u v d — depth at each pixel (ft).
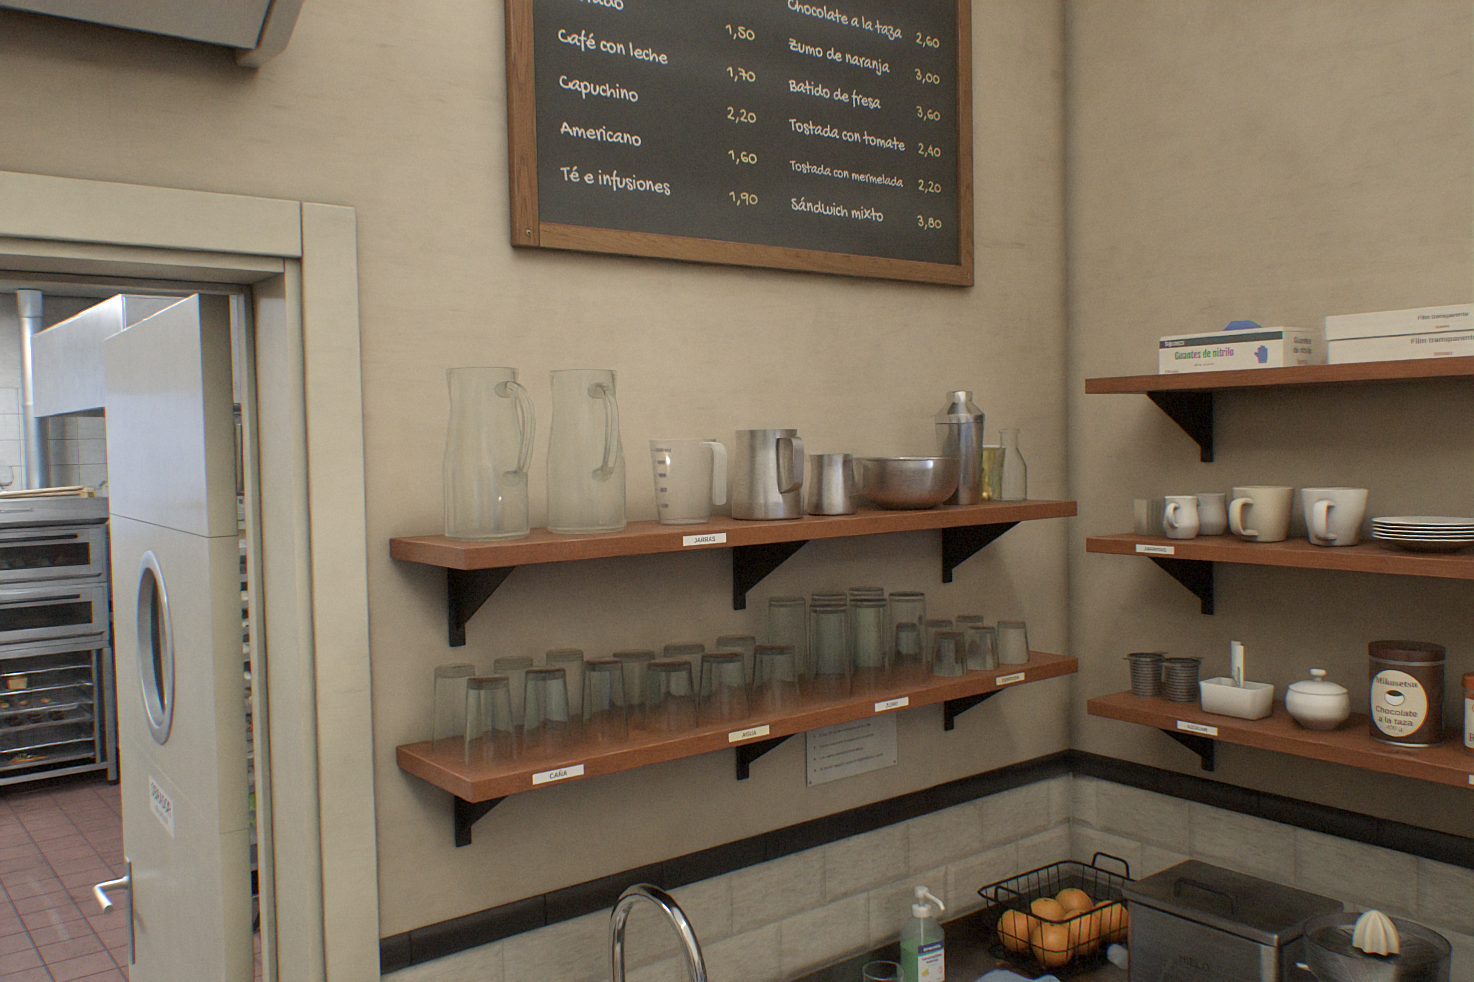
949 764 7.356
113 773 22.098
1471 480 6.097
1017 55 7.593
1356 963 5.386
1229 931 6.169
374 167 5.093
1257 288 6.930
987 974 6.954
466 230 5.353
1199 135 7.169
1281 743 6.126
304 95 4.909
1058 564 7.958
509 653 5.529
